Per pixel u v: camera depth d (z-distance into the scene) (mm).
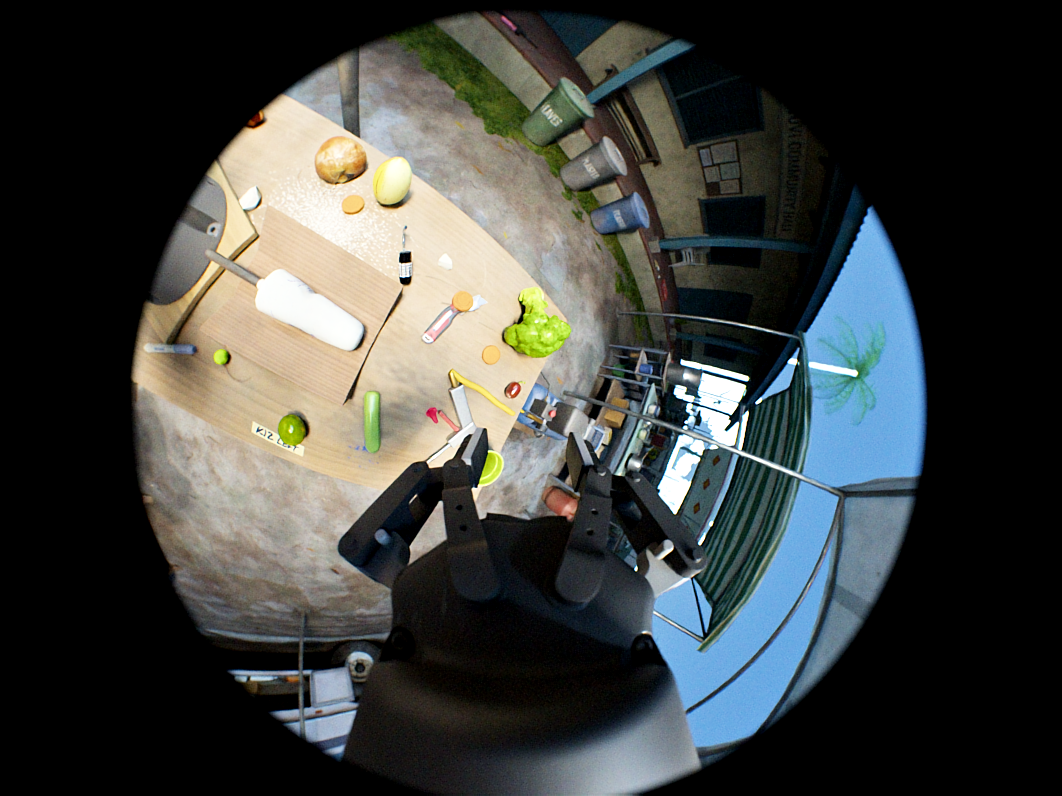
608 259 1834
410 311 284
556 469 2247
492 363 425
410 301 277
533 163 799
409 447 356
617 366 2407
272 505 379
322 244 102
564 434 946
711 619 506
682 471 16714
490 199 813
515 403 517
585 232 1462
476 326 383
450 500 59
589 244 1553
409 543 59
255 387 101
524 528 57
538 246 1207
